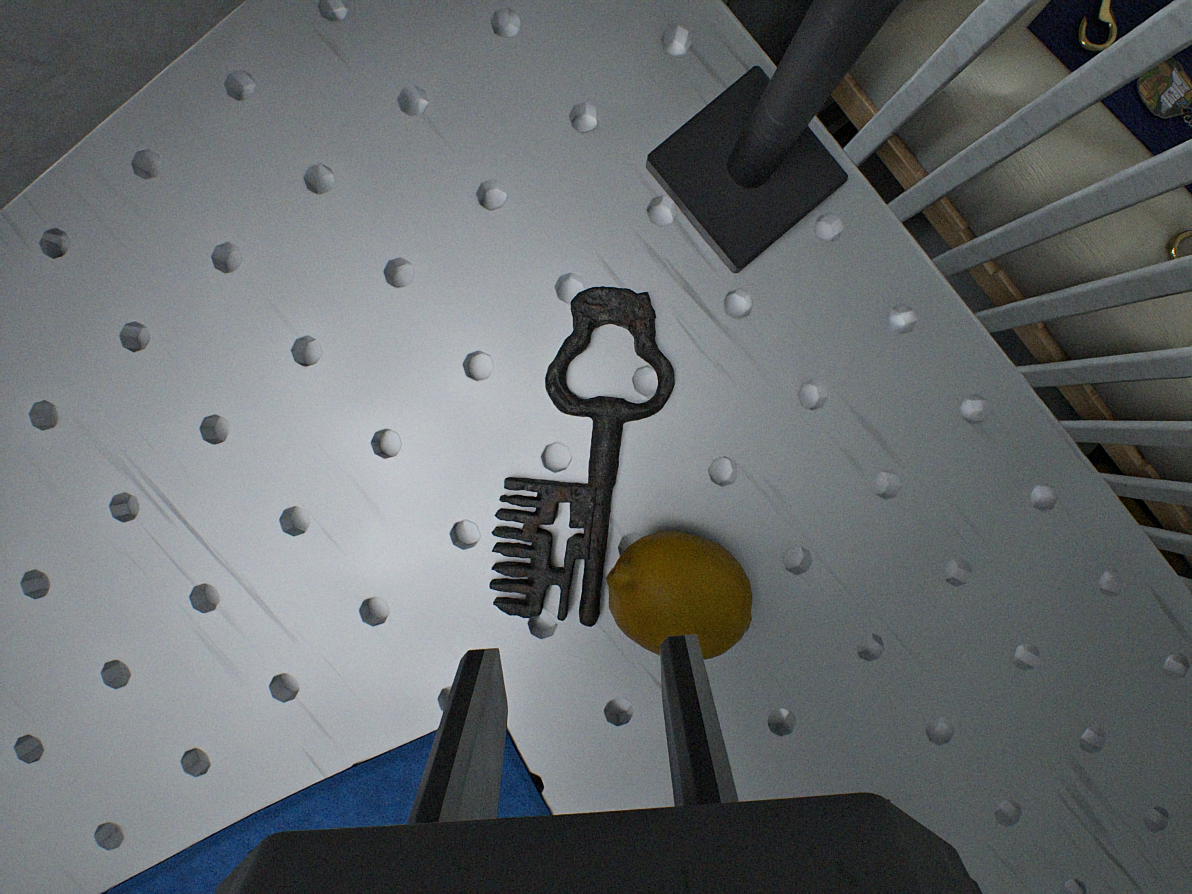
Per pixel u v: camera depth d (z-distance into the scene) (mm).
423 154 289
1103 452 1035
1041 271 561
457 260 291
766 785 305
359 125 288
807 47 182
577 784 302
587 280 294
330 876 95
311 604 294
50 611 290
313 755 297
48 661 291
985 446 303
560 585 288
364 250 290
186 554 292
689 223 294
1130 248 513
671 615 245
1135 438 567
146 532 291
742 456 299
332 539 294
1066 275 541
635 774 302
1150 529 649
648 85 292
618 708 313
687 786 121
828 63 182
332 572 294
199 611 293
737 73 293
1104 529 306
